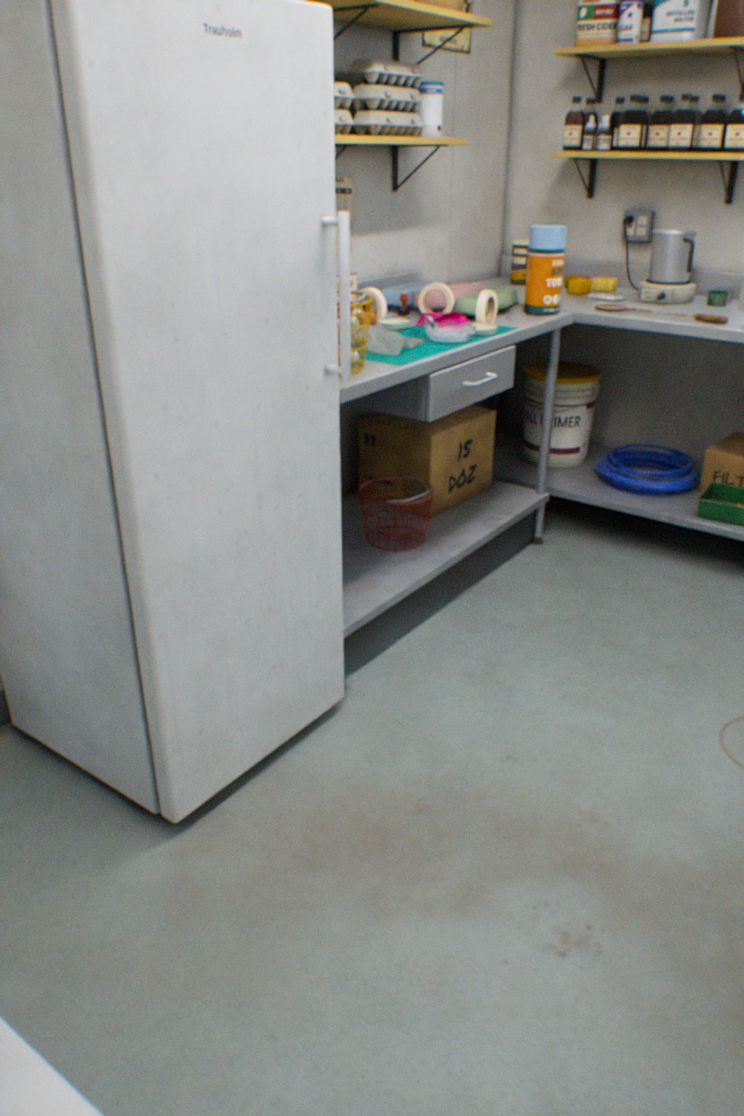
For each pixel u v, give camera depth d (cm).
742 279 284.9
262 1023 146.7
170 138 138.4
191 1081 137.3
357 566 263.3
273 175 158.7
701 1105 133.3
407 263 315.1
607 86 319.7
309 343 179.3
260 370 169.5
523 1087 136.3
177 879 176.2
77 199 132.5
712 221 314.7
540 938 162.7
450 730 221.6
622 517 349.1
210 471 165.6
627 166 325.7
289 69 155.0
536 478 333.1
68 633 182.9
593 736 219.1
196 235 147.9
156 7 129.9
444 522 294.0
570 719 225.7
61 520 168.4
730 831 188.1
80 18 120.7
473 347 242.1
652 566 308.1
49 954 159.3
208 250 151.0
